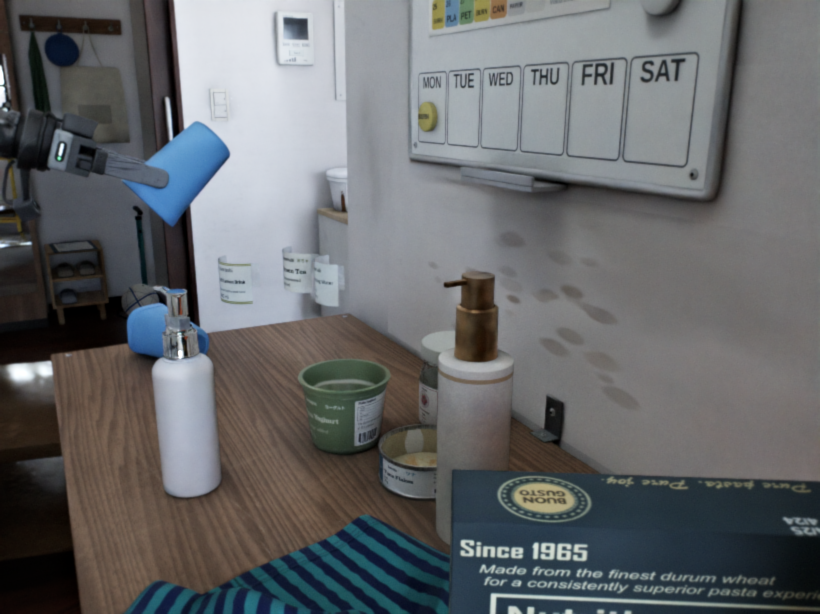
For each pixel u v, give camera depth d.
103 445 0.700
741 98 0.491
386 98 0.965
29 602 1.781
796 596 0.229
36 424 1.748
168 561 0.523
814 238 0.457
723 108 0.493
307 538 0.551
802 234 0.464
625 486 0.251
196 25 2.627
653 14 0.525
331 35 2.867
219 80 2.712
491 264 0.790
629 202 0.595
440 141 0.836
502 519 0.230
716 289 0.529
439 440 0.531
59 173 4.074
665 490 0.248
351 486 0.626
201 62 2.667
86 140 0.657
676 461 0.585
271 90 2.811
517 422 0.752
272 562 0.517
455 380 0.503
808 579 0.227
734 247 0.511
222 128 2.761
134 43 4.044
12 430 1.715
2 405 1.857
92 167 0.660
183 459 0.593
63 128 0.669
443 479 0.533
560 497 0.243
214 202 2.817
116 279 4.360
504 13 0.696
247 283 0.919
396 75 0.932
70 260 4.214
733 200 0.507
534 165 0.686
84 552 0.533
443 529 0.544
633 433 0.625
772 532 0.224
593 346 0.657
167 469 0.600
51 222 4.117
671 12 0.522
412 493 0.603
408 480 0.601
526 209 0.721
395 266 1.005
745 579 0.228
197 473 0.600
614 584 0.232
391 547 0.522
